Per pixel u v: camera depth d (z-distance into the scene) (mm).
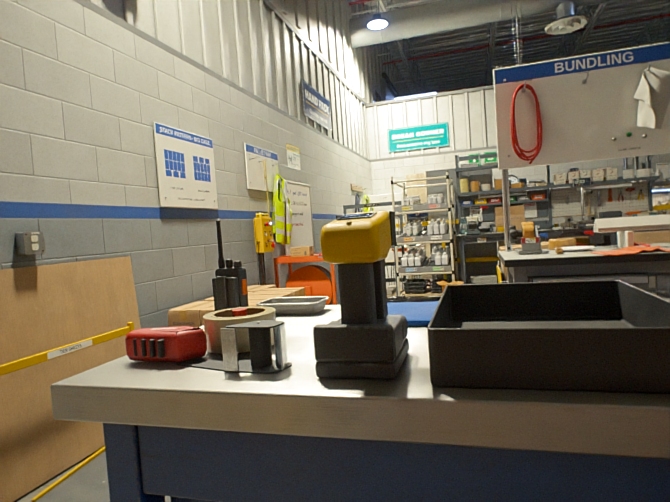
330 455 521
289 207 4880
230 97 4163
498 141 2266
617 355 420
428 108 9325
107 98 2745
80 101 2553
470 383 458
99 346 2524
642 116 2046
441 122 9270
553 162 2202
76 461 2300
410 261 5821
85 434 2369
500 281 2740
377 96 10641
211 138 3821
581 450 405
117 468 601
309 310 923
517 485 466
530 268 1871
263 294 3368
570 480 451
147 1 3187
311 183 6120
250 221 4404
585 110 2151
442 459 486
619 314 705
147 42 3117
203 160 3649
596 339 424
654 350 411
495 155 6432
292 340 718
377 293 583
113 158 2765
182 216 3384
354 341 505
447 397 441
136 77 2995
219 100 3976
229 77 4227
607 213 5794
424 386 475
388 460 502
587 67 2138
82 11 2600
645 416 390
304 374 543
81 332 2425
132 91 2952
